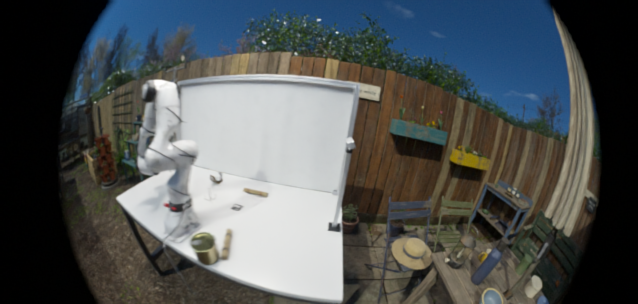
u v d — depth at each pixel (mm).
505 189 1697
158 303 456
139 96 1585
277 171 1129
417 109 1683
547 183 854
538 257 215
